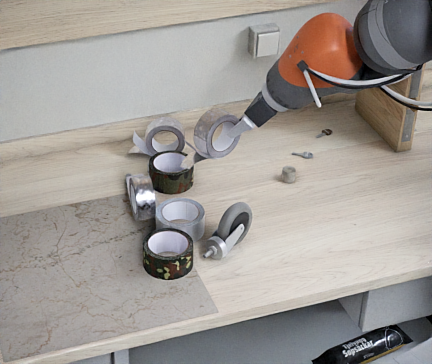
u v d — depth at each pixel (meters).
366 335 2.632
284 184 2.180
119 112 2.297
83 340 1.758
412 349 1.811
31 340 1.757
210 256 1.964
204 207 2.104
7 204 2.108
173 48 2.248
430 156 2.281
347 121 2.411
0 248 1.978
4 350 1.735
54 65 2.168
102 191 2.151
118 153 2.281
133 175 2.205
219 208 2.101
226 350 2.688
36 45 2.125
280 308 1.863
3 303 1.839
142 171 2.219
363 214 2.087
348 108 2.465
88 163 2.245
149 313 1.819
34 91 2.188
